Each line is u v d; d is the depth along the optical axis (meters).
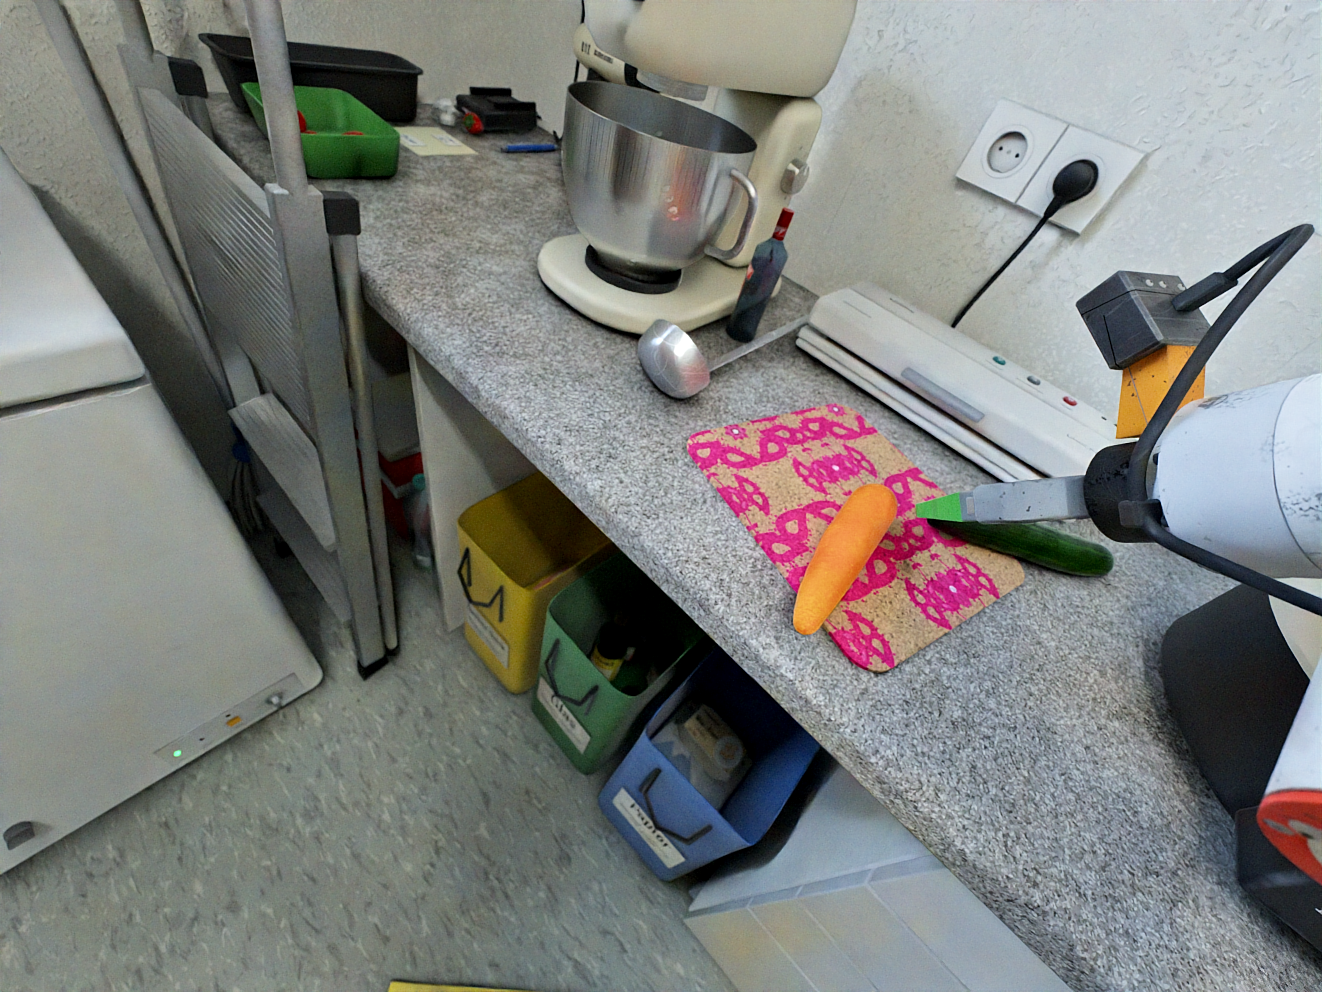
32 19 0.639
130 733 0.769
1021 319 0.662
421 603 1.245
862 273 0.769
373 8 0.857
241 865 0.866
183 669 0.762
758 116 0.601
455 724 1.087
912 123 0.652
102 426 0.498
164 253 0.833
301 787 0.954
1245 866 0.312
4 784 0.672
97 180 0.762
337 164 0.675
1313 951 0.317
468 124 0.923
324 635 1.142
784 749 1.002
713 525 0.434
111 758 0.773
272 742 0.989
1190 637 0.419
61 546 0.540
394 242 0.617
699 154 0.470
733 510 0.450
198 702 0.828
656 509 0.430
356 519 0.786
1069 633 0.451
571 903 0.937
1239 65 0.472
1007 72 0.575
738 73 0.476
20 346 0.424
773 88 0.529
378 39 0.887
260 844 0.889
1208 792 0.376
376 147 0.690
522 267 0.653
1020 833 0.322
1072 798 0.346
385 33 0.889
